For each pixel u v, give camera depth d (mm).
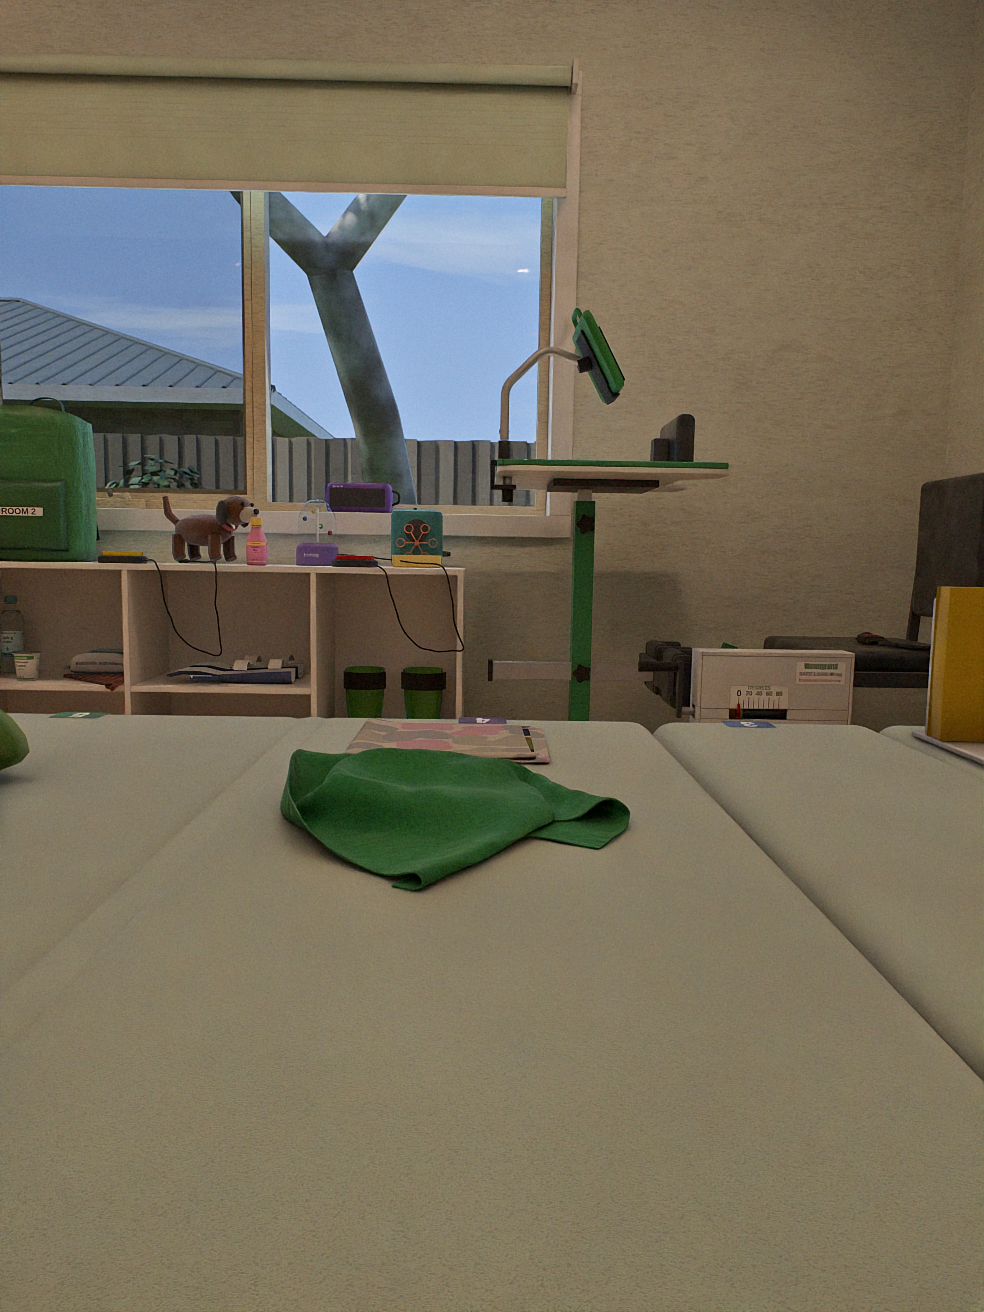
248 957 405
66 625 2847
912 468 2875
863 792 712
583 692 2462
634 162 2765
